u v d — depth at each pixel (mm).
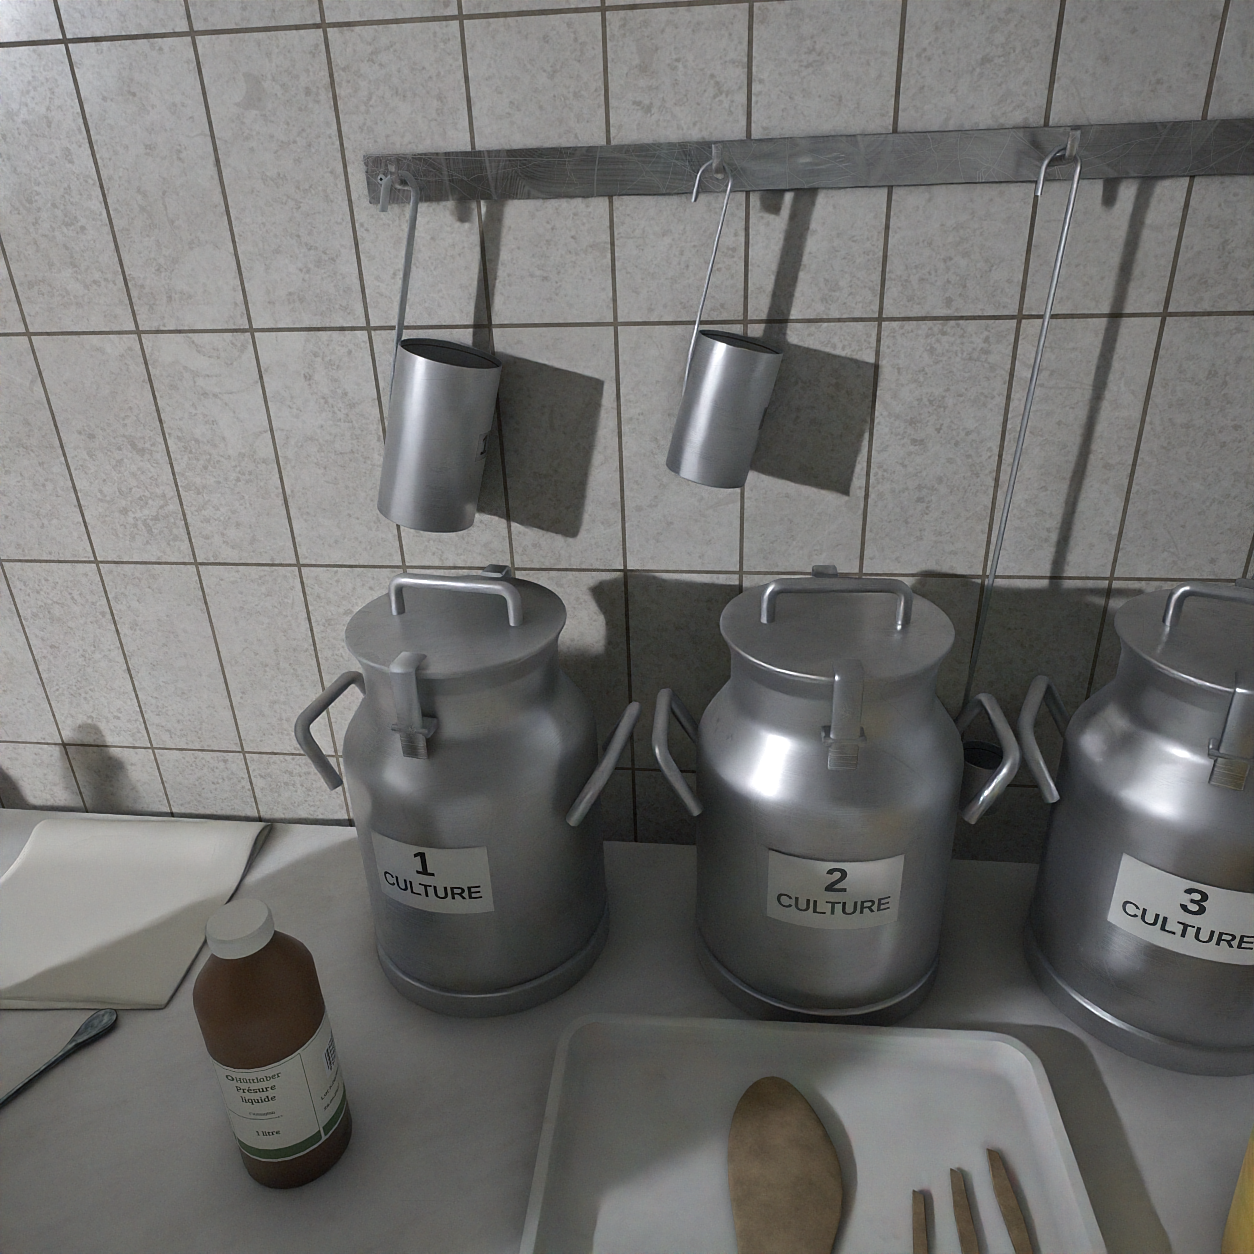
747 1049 843
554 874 857
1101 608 973
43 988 938
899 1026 867
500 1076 837
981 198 825
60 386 1011
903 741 770
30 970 960
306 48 841
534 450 976
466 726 792
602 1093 814
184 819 1178
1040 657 1005
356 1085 834
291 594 1087
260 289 939
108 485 1055
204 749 1202
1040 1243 691
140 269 945
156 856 1107
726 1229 709
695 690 1075
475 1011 889
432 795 790
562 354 929
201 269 938
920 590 989
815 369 905
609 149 840
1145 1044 817
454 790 790
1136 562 947
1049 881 873
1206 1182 730
